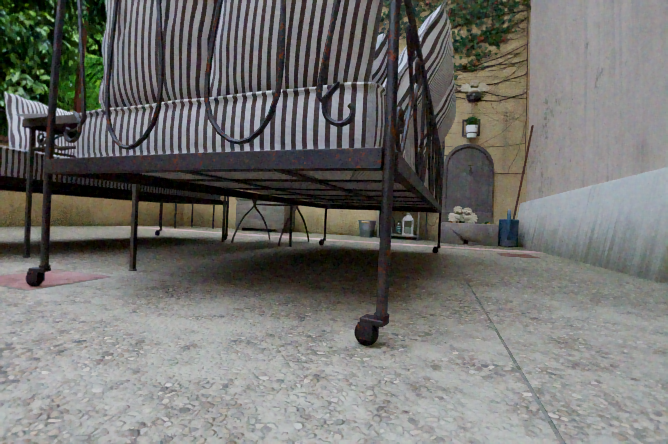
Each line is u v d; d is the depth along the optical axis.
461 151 3.981
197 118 0.672
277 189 1.254
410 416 0.333
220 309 0.685
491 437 0.301
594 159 2.187
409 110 0.691
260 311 0.686
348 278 1.130
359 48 0.637
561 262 1.986
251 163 0.579
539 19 3.479
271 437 0.290
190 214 5.052
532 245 3.109
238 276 1.069
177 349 0.470
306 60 0.634
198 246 1.976
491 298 0.905
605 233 1.812
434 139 1.376
